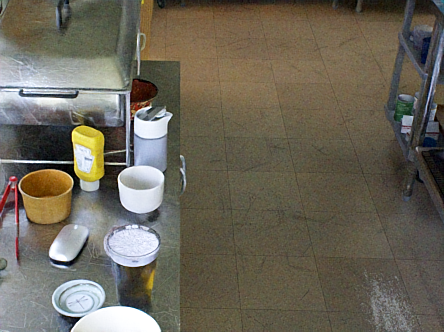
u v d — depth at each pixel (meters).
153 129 1.775
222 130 3.901
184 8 5.275
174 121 2.075
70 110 1.769
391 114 3.733
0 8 2.555
